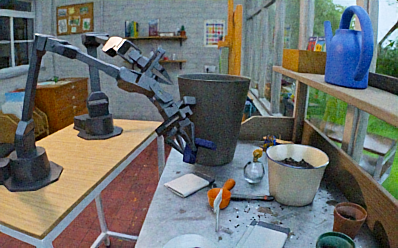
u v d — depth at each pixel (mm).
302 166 746
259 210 677
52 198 652
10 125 2516
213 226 614
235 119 889
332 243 477
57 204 627
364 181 621
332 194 743
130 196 2366
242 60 3932
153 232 585
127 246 1729
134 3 3711
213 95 842
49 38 628
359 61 490
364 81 529
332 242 477
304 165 757
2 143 2829
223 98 843
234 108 867
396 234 459
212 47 3888
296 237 568
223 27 3795
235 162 968
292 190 669
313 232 581
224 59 1392
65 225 604
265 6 2440
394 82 509
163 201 713
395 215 474
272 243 533
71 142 1066
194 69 3991
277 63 2029
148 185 2576
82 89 3883
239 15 1299
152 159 3177
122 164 935
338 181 774
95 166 858
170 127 761
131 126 1301
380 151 2294
